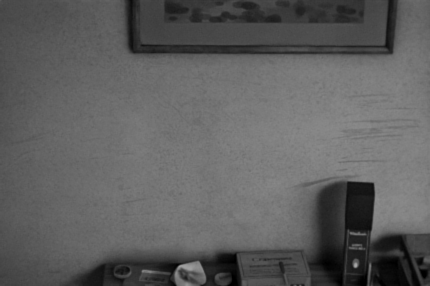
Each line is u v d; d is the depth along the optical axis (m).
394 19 2.610
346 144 2.789
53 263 2.947
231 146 2.788
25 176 2.824
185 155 2.799
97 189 2.843
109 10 2.617
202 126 2.762
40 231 2.901
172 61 2.679
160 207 2.870
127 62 2.679
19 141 2.777
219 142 2.783
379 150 2.797
